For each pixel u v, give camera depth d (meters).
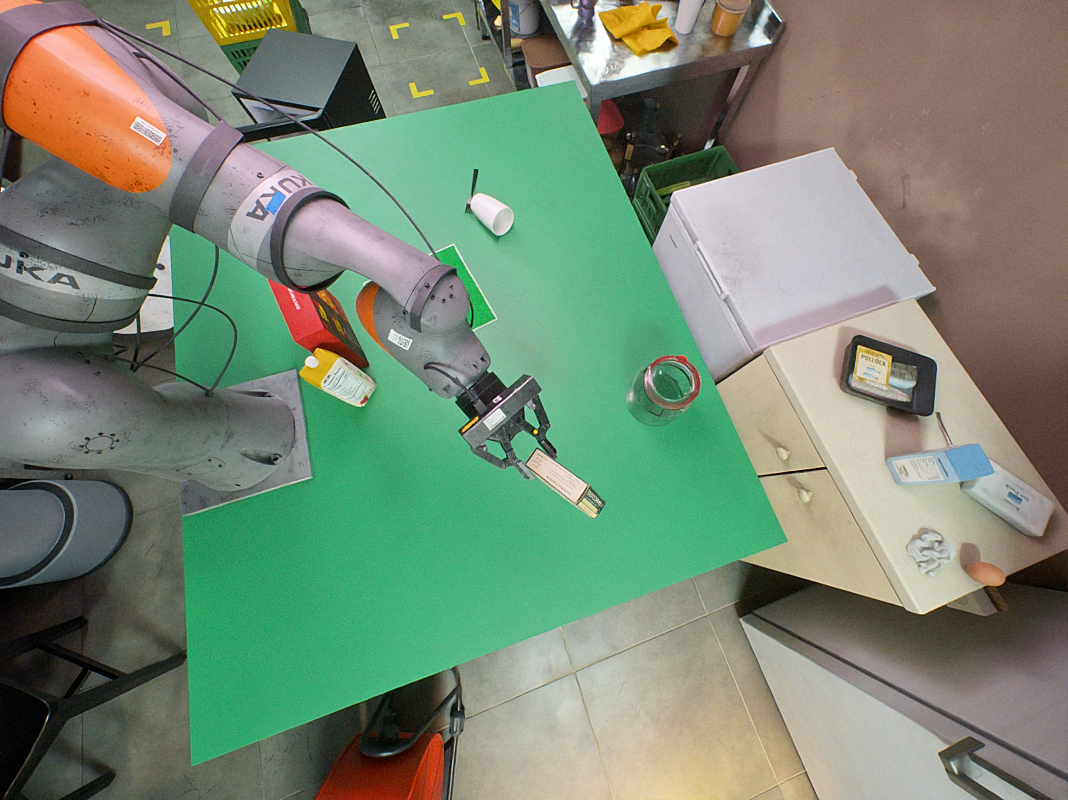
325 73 1.674
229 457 0.771
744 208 1.138
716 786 1.422
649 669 1.525
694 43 1.325
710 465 0.915
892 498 0.823
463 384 0.530
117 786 1.381
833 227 1.125
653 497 0.890
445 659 0.785
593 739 1.454
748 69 1.416
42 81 0.335
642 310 1.032
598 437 0.928
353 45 1.729
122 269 0.474
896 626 1.139
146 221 0.483
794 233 1.116
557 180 1.154
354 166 1.150
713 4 1.387
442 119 1.213
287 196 0.438
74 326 0.481
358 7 2.618
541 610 0.815
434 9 2.632
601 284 1.053
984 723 0.759
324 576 0.824
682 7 1.274
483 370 0.546
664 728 1.469
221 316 0.996
